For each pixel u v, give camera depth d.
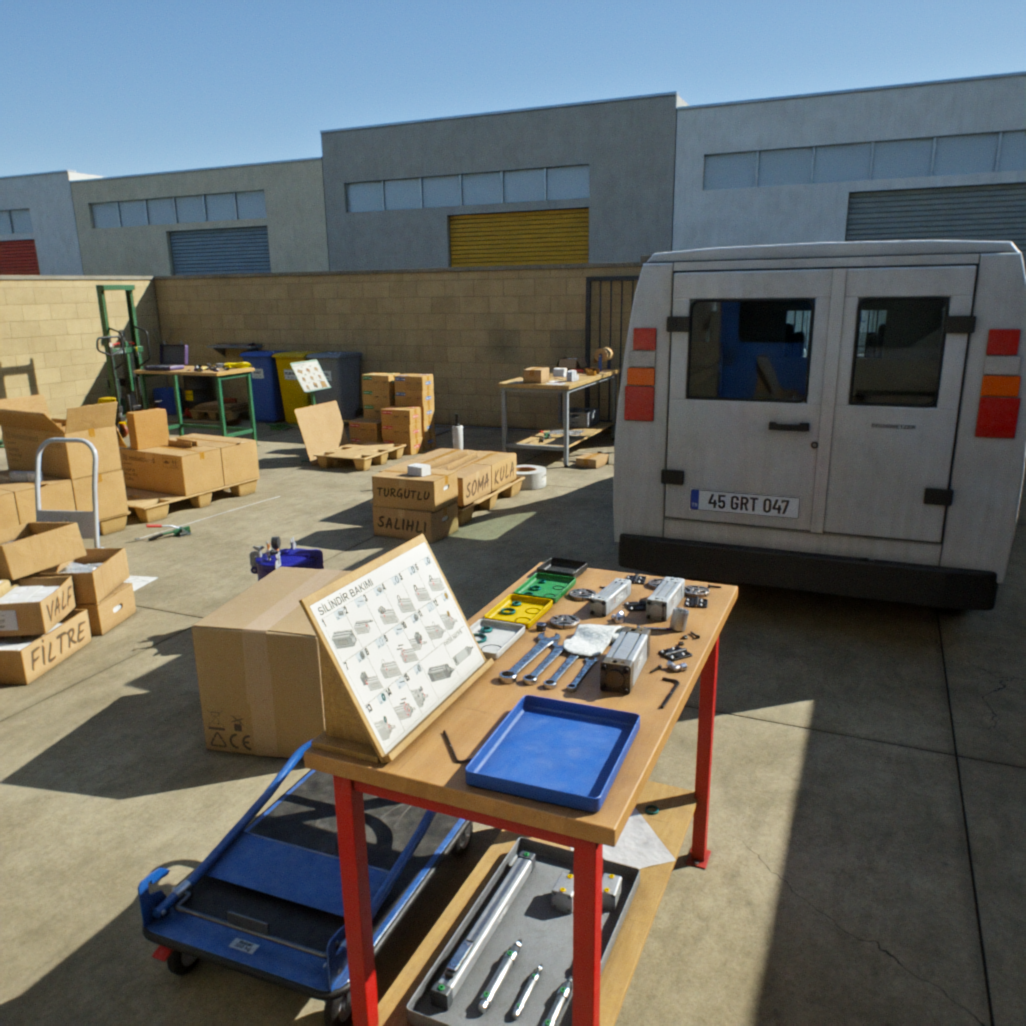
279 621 3.126
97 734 3.380
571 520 6.342
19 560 4.158
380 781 1.496
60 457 5.865
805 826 2.729
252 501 7.094
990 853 2.585
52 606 4.010
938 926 2.297
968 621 4.338
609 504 6.785
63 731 3.408
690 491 4.158
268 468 8.407
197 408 11.685
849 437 3.796
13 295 10.353
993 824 2.721
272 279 11.451
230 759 3.182
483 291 10.236
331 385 10.715
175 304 12.254
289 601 3.326
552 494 7.145
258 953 1.998
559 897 2.060
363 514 6.619
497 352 10.364
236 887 2.218
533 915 2.056
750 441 3.980
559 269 9.779
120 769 3.128
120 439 6.173
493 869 2.227
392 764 1.510
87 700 3.665
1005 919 2.317
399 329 10.843
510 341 10.257
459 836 2.426
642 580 2.414
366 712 1.515
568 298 9.823
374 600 1.651
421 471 5.850
